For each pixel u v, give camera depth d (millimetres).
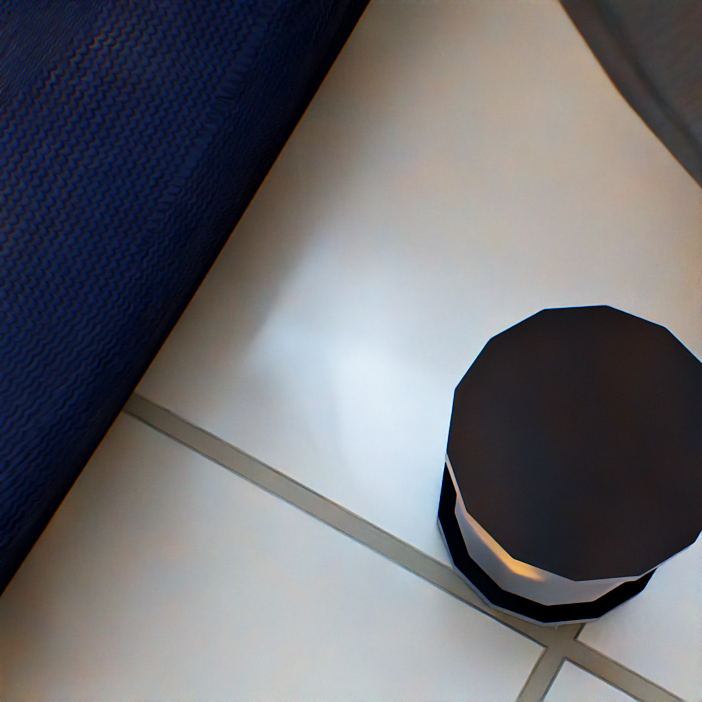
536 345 137
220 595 160
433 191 175
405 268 172
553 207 176
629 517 135
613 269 175
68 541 159
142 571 159
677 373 139
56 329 143
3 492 139
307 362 167
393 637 161
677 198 179
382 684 160
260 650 159
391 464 166
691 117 52
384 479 165
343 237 172
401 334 170
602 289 174
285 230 171
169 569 160
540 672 162
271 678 158
